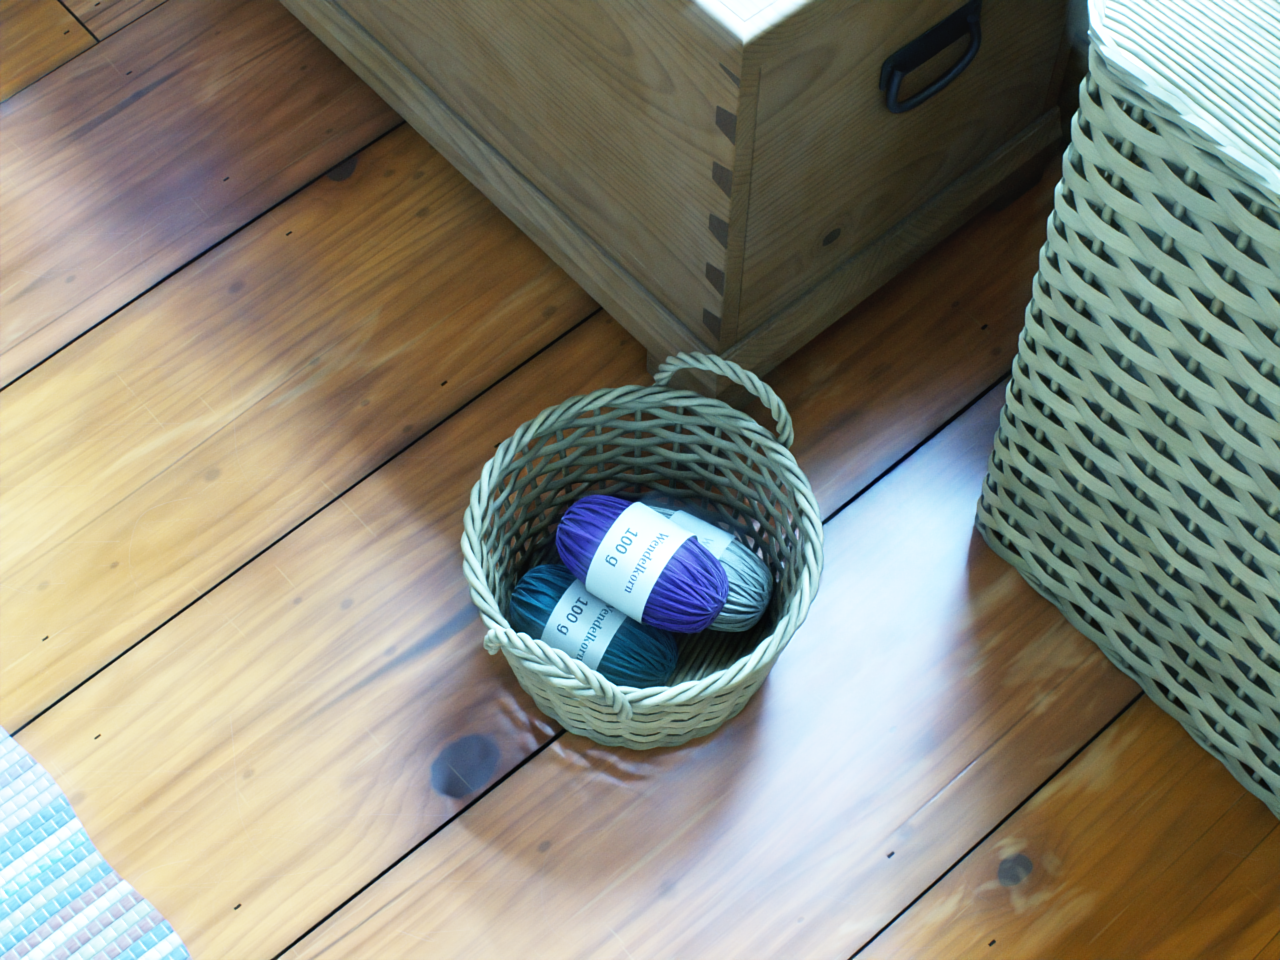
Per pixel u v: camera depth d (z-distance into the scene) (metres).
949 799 1.583
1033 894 1.543
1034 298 1.417
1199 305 1.255
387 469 1.730
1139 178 1.227
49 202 1.873
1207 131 1.141
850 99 1.511
